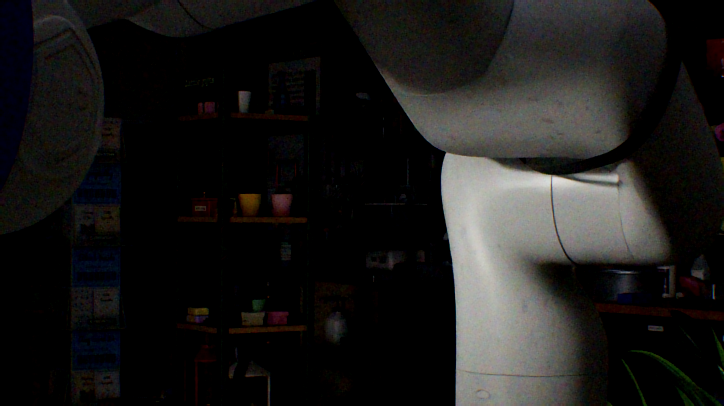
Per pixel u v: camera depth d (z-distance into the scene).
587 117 0.803
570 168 0.847
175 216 4.926
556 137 0.821
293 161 7.819
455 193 0.932
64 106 0.384
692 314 4.946
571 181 0.892
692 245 0.888
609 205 0.882
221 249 4.682
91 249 6.085
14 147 0.363
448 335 6.695
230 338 8.049
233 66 8.463
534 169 0.884
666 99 0.811
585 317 0.929
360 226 6.843
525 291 0.915
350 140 7.494
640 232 0.875
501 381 0.914
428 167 6.963
